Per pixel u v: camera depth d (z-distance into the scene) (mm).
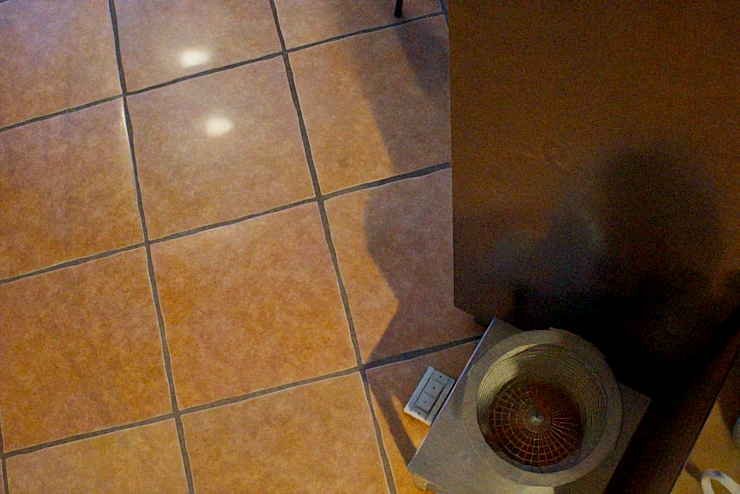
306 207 2435
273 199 2451
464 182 1583
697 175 1167
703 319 1531
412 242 2380
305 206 2437
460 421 1911
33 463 2248
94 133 2565
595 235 1484
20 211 2497
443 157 2456
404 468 2182
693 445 1315
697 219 1262
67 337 2359
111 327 2360
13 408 2302
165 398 2284
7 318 2390
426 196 2421
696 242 1319
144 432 2257
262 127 2529
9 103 2624
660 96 1066
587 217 1444
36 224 2479
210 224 2440
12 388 2321
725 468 1297
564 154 1312
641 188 1275
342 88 2552
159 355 2324
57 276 2421
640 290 1571
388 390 2250
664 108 1083
